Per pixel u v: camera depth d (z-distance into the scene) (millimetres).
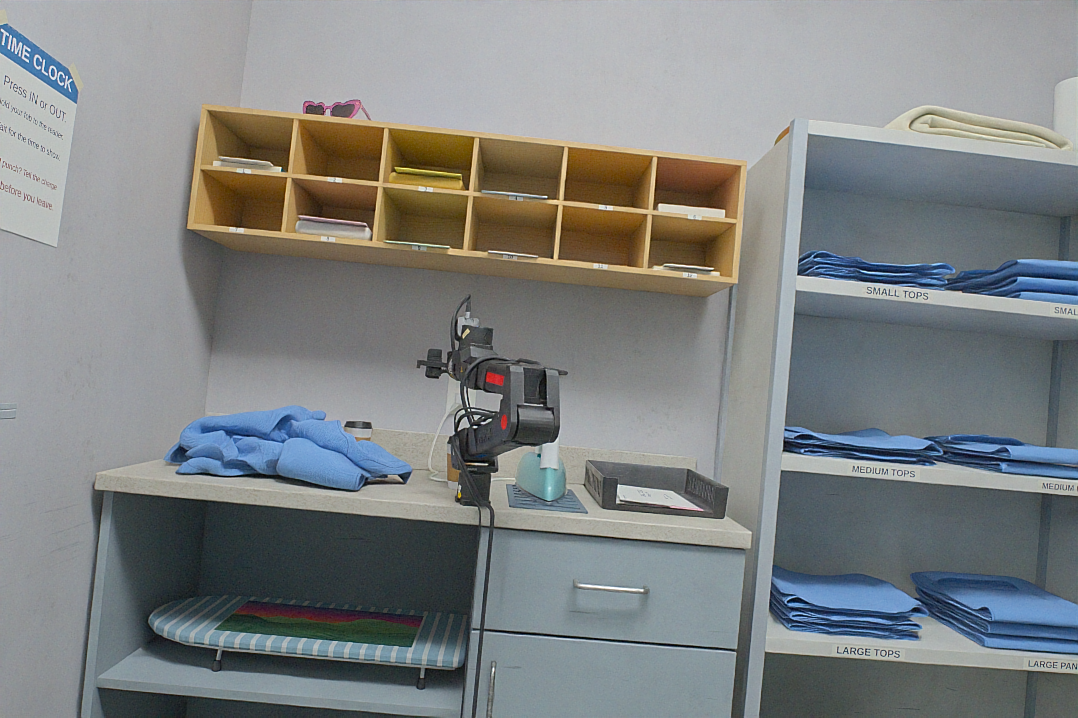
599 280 1822
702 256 1941
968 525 1941
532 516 1412
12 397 1150
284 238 1637
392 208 1790
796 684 1909
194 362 1799
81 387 1335
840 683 1913
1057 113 1779
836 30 1985
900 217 1962
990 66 1999
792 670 1910
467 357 1472
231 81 1849
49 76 1159
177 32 1553
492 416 1292
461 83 1940
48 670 1307
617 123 1953
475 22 1947
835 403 1938
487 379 1365
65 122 1212
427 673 1594
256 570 1865
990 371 1957
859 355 1945
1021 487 1556
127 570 1492
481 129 1938
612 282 1835
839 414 1937
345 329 1906
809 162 1745
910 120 1616
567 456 1898
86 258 1312
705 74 1967
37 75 1131
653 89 1960
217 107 1634
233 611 1633
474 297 1922
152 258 1547
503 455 1891
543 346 1925
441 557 1884
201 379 1848
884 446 1600
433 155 1826
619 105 1955
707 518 1543
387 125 1648
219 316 1895
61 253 1239
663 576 1429
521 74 1947
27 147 1126
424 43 1940
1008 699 1929
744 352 1803
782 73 1975
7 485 1156
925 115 1632
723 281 1665
